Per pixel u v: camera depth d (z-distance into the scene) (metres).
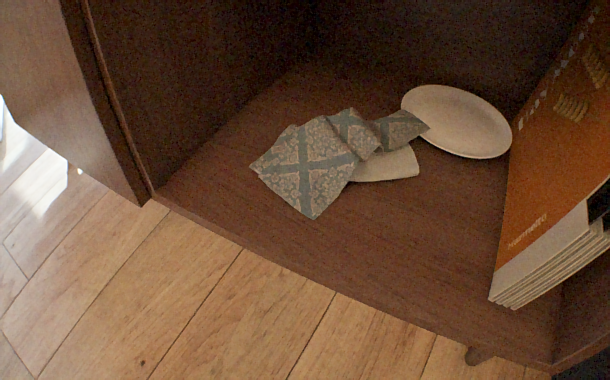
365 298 0.295
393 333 0.421
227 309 0.444
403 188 0.371
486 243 0.323
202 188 0.370
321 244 0.325
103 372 0.369
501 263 0.293
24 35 0.241
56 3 0.181
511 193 0.350
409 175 0.377
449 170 0.391
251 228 0.337
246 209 0.352
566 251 0.200
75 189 0.584
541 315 0.267
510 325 0.264
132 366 0.380
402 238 0.329
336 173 0.363
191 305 0.445
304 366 0.395
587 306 0.217
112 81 0.256
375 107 0.470
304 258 0.316
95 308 0.430
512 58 0.418
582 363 0.294
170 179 0.380
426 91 0.485
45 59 0.250
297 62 0.553
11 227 0.518
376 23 0.494
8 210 0.546
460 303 0.282
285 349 0.410
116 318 0.423
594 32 0.244
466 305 0.281
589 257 0.193
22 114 0.425
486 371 0.376
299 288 0.466
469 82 0.485
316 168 0.370
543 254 0.224
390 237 0.330
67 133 0.345
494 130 0.435
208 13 0.325
